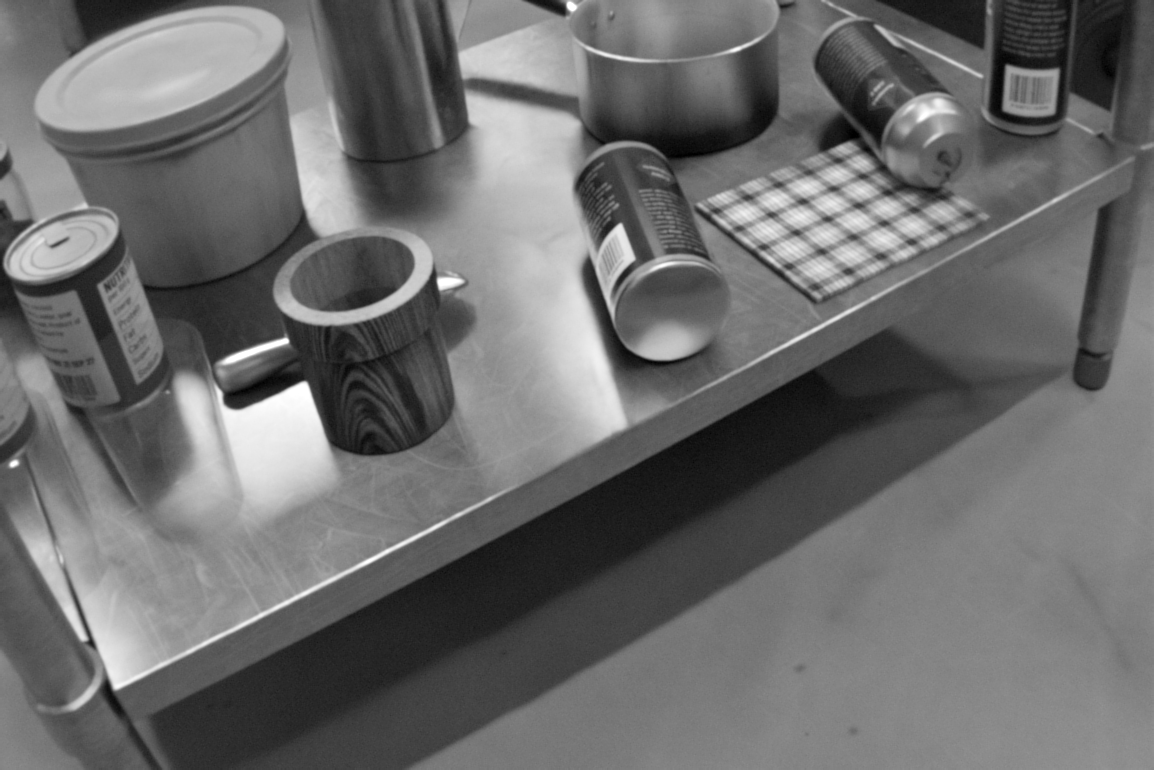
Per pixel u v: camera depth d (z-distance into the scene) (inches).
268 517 25.72
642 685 32.76
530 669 33.57
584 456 26.35
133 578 24.69
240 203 31.88
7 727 33.28
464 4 38.32
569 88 39.16
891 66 32.30
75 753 22.76
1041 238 32.15
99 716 22.47
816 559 35.45
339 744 32.18
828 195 32.56
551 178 34.95
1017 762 29.29
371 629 35.22
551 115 37.87
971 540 35.23
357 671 34.07
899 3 44.64
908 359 41.72
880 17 41.31
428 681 33.58
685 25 38.63
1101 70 47.13
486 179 35.31
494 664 33.83
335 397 25.89
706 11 38.09
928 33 40.06
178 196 30.76
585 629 34.46
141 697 22.91
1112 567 33.66
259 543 25.16
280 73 31.07
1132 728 29.44
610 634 34.22
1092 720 29.86
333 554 24.72
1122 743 29.15
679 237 27.31
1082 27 45.03
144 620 23.77
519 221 33.40
